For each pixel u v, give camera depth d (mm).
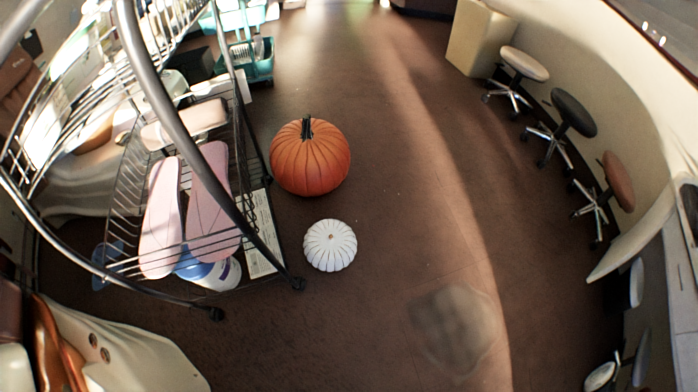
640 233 327
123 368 223
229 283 487
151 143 376
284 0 2055
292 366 498
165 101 99
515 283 621
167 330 503
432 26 1971
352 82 1175
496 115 1112
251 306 577
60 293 402
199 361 471
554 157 973
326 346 533
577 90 765
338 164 664
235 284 516
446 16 2204
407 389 468
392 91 1144
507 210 774
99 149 505
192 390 363
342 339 544
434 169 863
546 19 737
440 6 2023
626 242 454
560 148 864
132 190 613
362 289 620
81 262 154
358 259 668
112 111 494
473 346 523
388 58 1378
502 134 1022
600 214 670
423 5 2005
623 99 421
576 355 423
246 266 639
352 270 649
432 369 496
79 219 651
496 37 1043
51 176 370
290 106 1042
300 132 666
